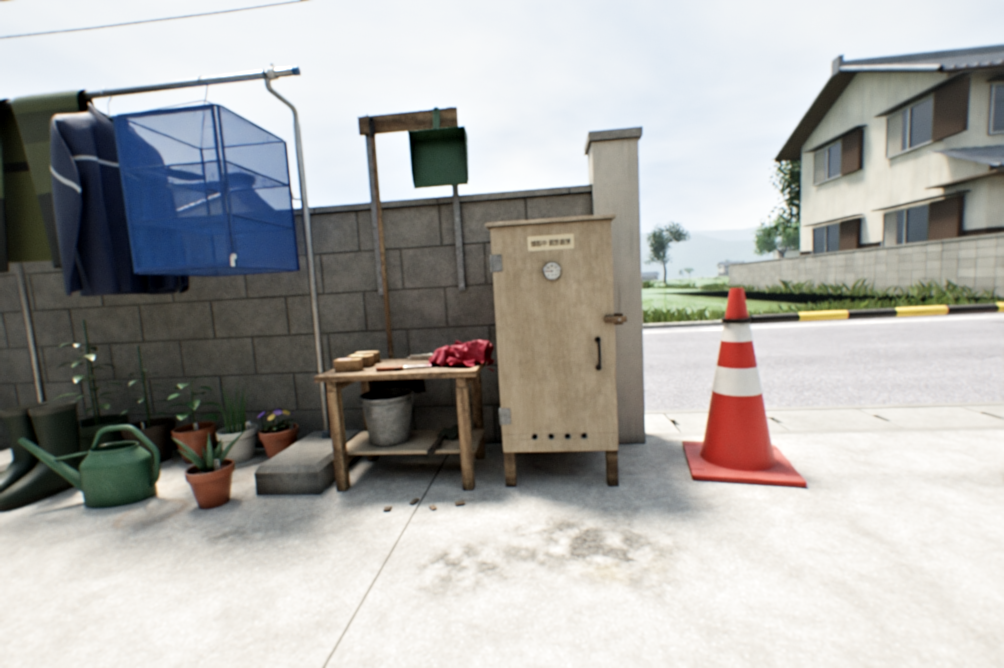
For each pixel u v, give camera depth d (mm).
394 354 2147
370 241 2098
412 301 2109
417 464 1943
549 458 1926
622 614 1002
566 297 1559
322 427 2229
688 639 923
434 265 2079
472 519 1453
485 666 885
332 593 1130
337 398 1676
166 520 1565
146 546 1402
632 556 1211
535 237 1547
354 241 2106
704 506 1451
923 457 1723
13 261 1929
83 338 2311
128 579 1237
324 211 2090
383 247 2006
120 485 1692
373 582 1164
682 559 1185
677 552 1217
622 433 2036
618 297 1970
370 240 2097
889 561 1130
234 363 2239
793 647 889
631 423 2026
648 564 1173
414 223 2067
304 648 957
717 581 1093
